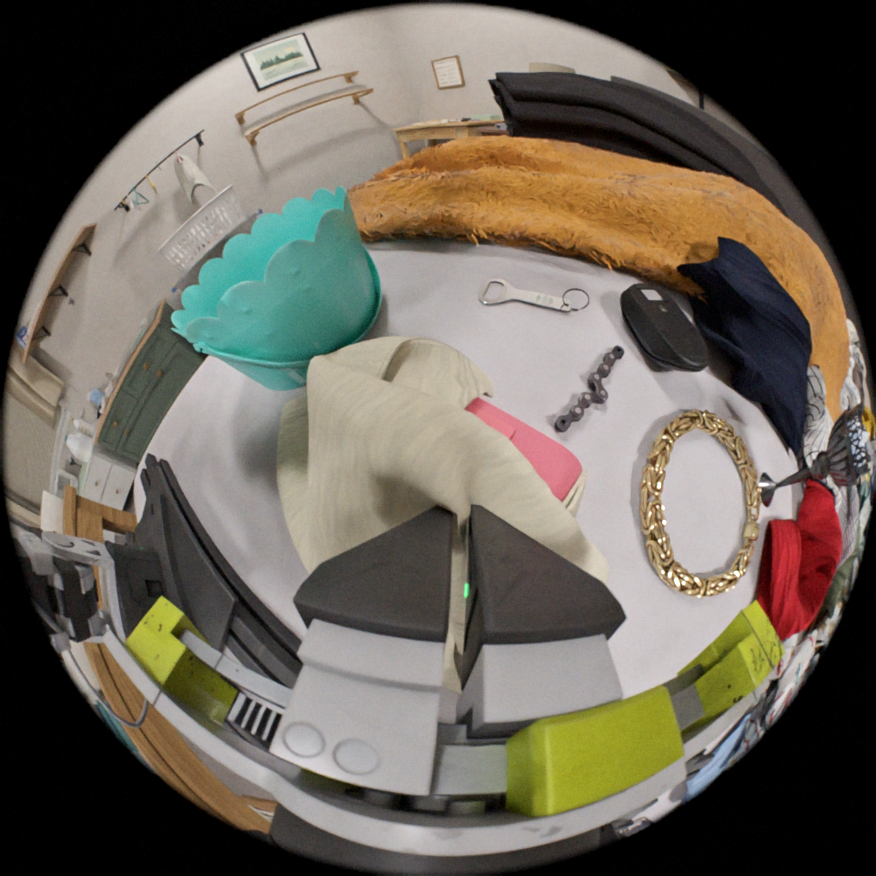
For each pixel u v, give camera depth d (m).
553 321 0.215
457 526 0.083
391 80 0.546
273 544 0.185
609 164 0.245
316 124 0.684
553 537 0.091
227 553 0.189
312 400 0.110
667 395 0.174
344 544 0.113
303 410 0.215
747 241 0.098
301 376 0.218
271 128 0.531
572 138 0.262
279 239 0.217
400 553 0.056
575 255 0.246
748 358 0.114
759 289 0.094
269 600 0.170
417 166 0.296
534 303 0.220
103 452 0.707
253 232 0.190
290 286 0.142
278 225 0.201
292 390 0.236
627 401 0.179
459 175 0.232
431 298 0.245
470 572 0.070
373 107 0.744
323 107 0.578
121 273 0.487
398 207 0.275
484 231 0.246
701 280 0.155
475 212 0.249
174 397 1.047
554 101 0.178
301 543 0.153
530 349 0.208
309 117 0.605
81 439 0.527
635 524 0.149
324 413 0.100
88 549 0.059
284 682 0.109
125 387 0.716
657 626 0.118
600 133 0.219
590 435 0.176
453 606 0.093
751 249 0.098
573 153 0.254
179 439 0.256
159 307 0.806
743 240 0.104
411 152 1.250
